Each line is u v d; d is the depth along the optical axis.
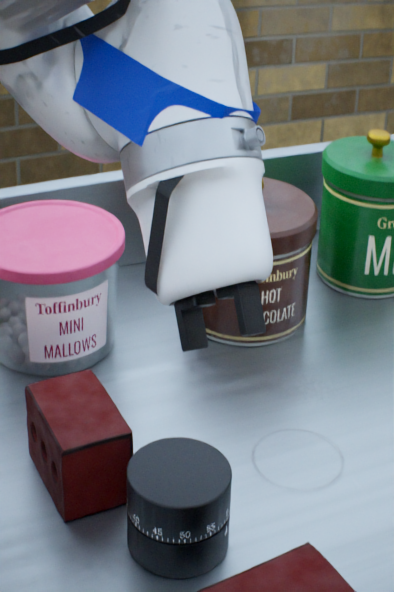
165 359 0.791
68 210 0.808
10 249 0.745
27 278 0.714
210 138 0.500
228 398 0.751
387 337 0.838
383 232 0.862
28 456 0.678
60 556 0.598
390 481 0.677
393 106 2.881
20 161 2.432
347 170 0.848
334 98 2.776
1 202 0.836
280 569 0.525
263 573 0.522
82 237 0.768
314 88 2.732
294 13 2.604
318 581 0.518
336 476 0.679
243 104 0.517
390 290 0.891
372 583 0.593
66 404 0.640
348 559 0.610
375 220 0.857
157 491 0.575
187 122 0.499
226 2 0.527
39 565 0.590
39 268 0.722
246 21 2.551
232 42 0.519
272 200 0.821
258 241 0.508
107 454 0.618
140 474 0.587
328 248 0.894
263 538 0.623
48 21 0.499
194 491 0.577
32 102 0.528
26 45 0.501
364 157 0.873
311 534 0.628
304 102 2.737
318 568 0.527
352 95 2.799
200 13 0.504
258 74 2.634
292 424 0.727
